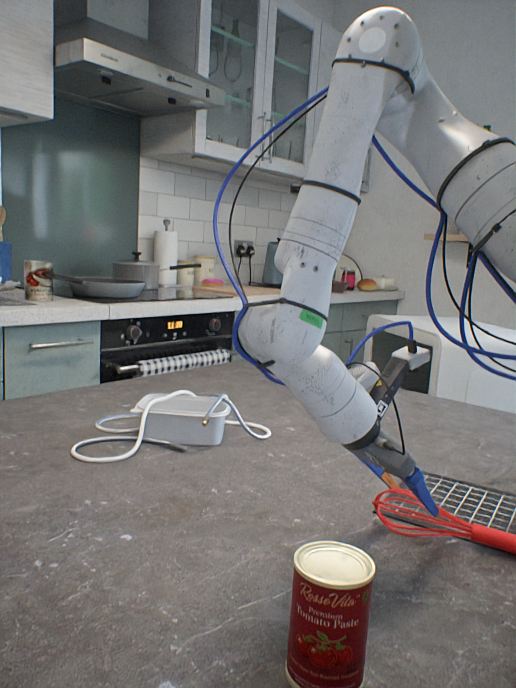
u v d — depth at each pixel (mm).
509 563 763
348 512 881
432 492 970
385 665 559
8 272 1929
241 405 1432
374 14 614
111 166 2341
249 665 548
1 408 1290
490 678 552
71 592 643
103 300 1770
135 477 961
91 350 1710
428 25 3023
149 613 615
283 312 604
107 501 868
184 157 2399
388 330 2081
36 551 721
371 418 706
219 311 2062
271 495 924
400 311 3261
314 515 864
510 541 773
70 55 1701
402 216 3204
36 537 754
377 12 614
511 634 618
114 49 1736
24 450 1051
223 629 596
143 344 1866
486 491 989
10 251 1933
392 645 588
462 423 1396
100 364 1749
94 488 910
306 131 2780
